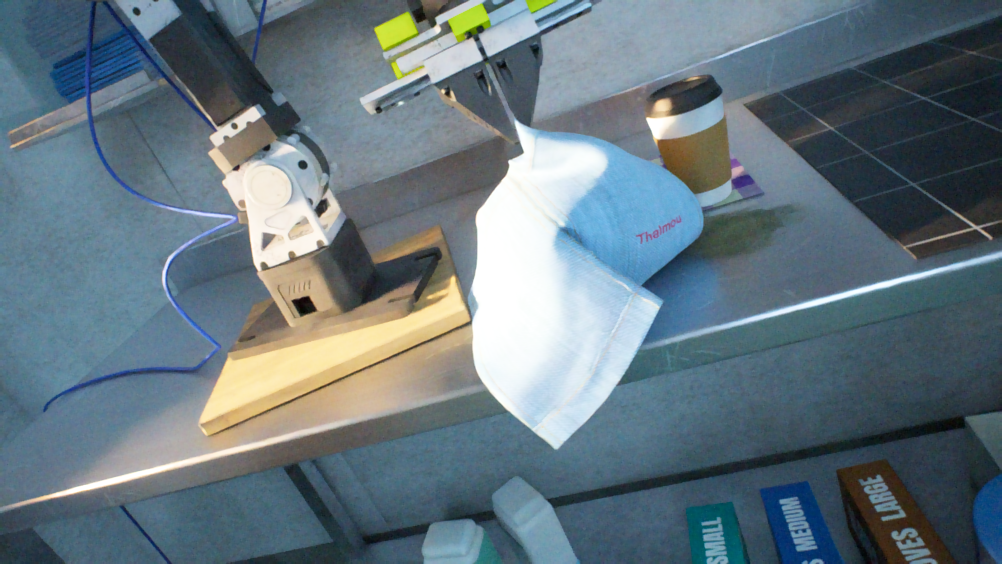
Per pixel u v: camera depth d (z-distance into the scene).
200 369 0.697
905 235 0.418
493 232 0.520
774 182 0.563
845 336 0.966
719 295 0.442
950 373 0.975
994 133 0.489
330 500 1.191
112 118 0.932
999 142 0.474
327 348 0.577
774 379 1.015
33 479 0.611
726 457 1.098
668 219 0.467
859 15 0.752
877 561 0.790
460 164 0.891
